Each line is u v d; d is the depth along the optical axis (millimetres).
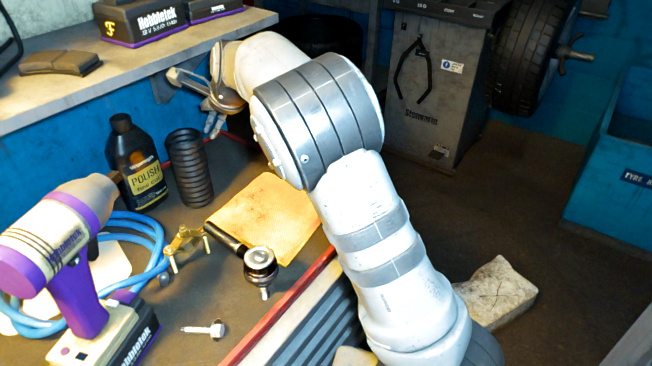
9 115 464
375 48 2459
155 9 628
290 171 296
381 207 308
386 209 309
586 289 1761
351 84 288
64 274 449
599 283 1785
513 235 2006
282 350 633
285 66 326
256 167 940
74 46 626
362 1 2328
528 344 1565
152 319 594
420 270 321
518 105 1910
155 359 586
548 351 1543
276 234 768
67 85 523
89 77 542
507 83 1829
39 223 414
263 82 329
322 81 289
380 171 309
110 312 551
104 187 482
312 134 283
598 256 1904
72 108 755
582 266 1858
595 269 1845
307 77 293
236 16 739
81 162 808
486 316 1518
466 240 1980
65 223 428
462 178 2352
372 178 304
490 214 2121
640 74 2205
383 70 3014
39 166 745
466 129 2286
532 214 2122
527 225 2060
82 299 482
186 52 624
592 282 1789
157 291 676
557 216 2110
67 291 460
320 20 3112
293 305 677
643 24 2135
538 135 2707
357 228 307
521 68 1756
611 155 1687
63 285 452
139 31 614
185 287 683
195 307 653
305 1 3163
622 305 1699
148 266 689
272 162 311
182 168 768
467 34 1921
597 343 1568
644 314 386
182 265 719
